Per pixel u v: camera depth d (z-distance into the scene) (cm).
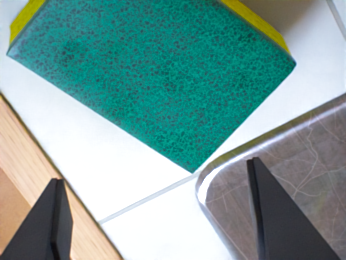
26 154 42.0
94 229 44.6
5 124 41.1
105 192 43.8
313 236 25.6
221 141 39.4
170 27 36.4
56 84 37.2
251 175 28.7
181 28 36.4
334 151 44.0
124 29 36.2
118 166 43.2
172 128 38.8
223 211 44.8
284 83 42.0
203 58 37.2
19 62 36.5
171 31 36.4
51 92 40.8
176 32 36.5
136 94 37.8
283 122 43.0
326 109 42.6
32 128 41.6
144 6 35.8
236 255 46.4
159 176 43.7
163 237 45.6
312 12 40.3
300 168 44.2
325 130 43.1
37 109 41.1
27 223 27.6
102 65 36.9
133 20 36.0
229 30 36.7
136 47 36.6
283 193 27.5
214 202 44.4
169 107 38.3
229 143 43.3
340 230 47.3
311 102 42.7
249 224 45.5
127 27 36.1
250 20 37.7
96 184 43.5
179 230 45.5
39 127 41.6
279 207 26.9
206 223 45.5
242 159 43.3
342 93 42.6
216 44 37.0
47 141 42.0
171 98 38.0
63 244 28.2
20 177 42.6
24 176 42.6
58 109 41.2
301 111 42.9
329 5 40.2
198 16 36.2
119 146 42.6
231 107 38.6
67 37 36.1
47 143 42.1
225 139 39.4
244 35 36.9
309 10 40.2
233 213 44.9
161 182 43.9
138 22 36.1
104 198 44.0
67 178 43.2
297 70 41.7
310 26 40.6
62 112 41.3
